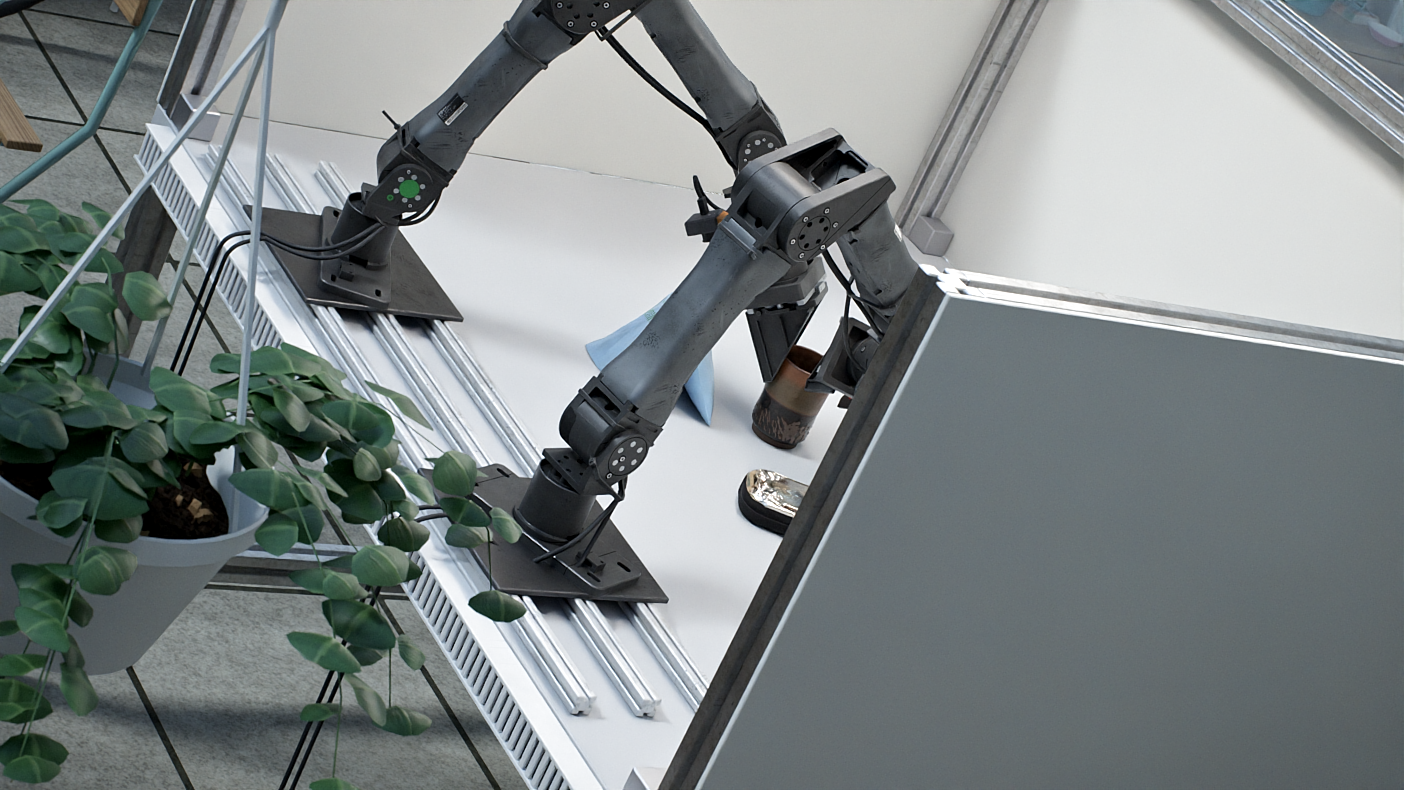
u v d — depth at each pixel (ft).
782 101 12.086
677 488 9.729
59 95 16.791
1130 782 8.555
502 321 10.288
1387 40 23.592
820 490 7.374
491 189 11.267
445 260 10.533
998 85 12.414
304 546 12.182
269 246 9.858
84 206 4.929
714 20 11.678
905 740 7.946
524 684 8.306
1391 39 23.564
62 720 11.708
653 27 9.642
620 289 10.947
